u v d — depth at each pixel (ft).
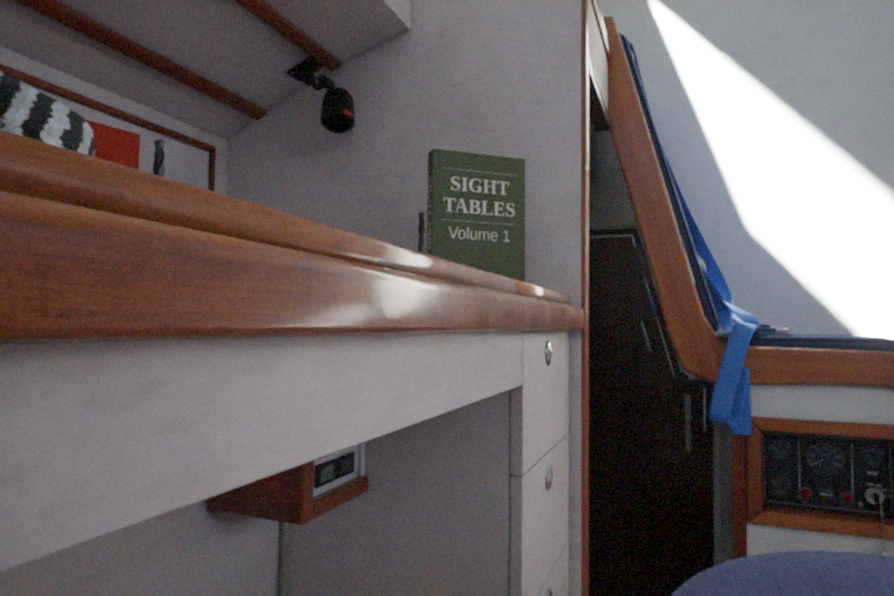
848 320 6.094
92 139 0.978
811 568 1.570
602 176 7.077
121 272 0.645
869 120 6.111
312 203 4.539
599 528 6.963
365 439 1.337
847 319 6.097
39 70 3.431
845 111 6.193
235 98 4.395
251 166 4.771
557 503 3.387
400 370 1.506
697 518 6.586
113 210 0.728
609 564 6.834
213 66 4.048
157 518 2.353
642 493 6.796
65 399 0.686
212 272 0.770
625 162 5.200
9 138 0.622
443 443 2.794
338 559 2.969
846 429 4.525
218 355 0.914
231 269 0.803
